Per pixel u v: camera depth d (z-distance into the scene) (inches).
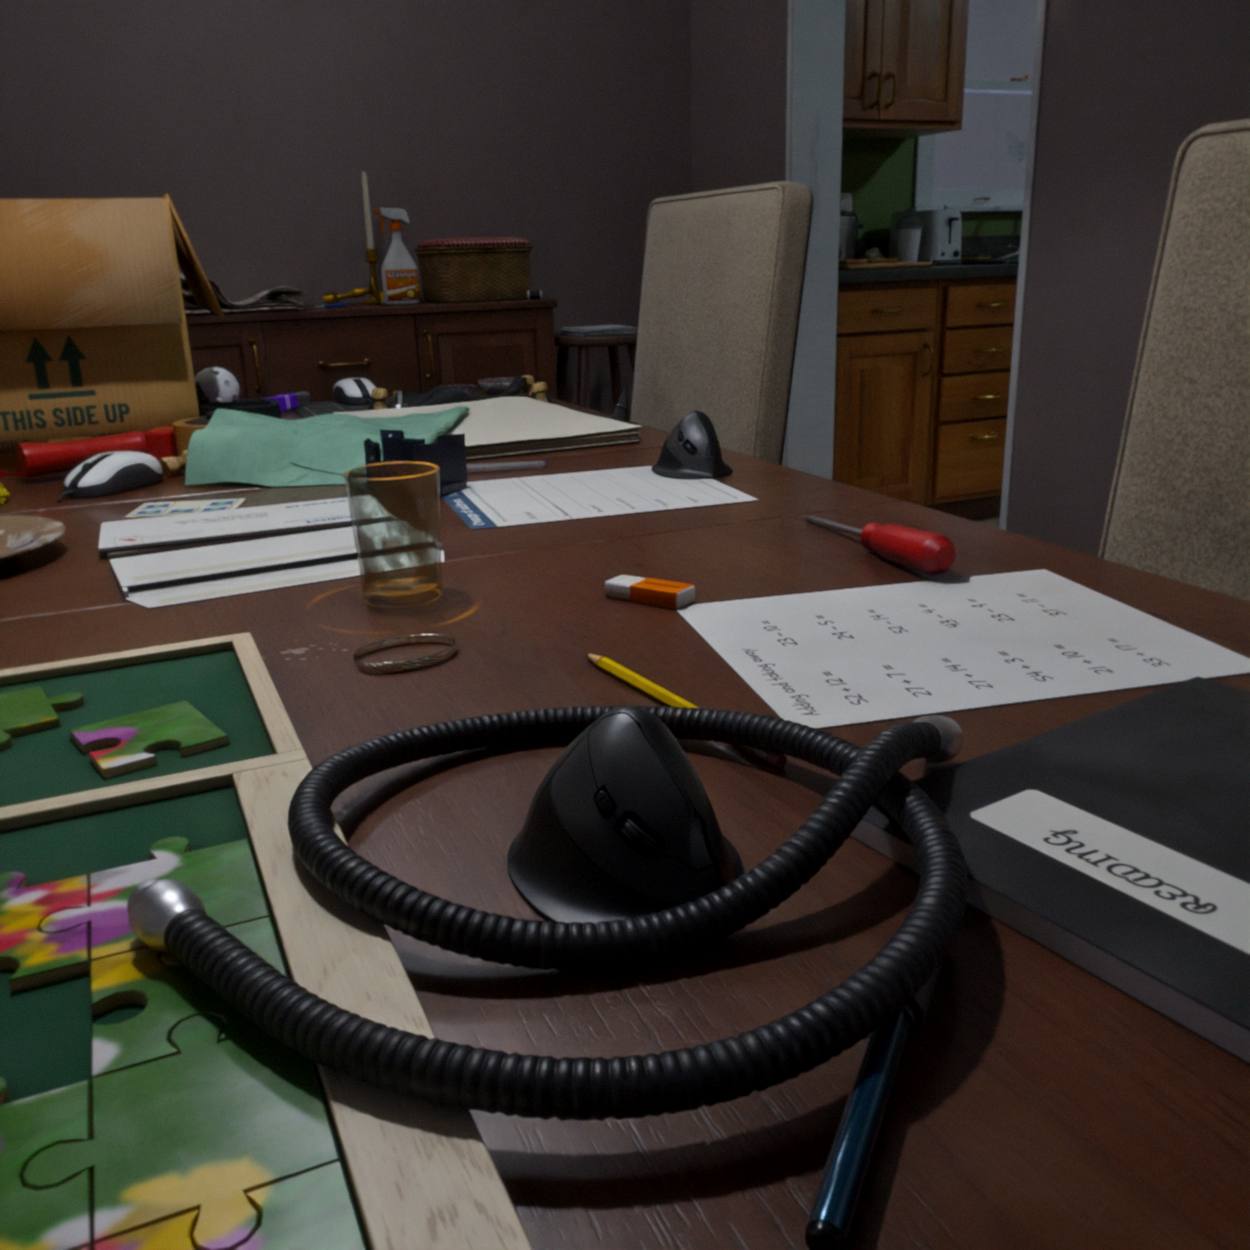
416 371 130.09
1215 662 24.78
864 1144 11.20
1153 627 27.12
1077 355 98.03
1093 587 30.51
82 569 35.44
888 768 16.91
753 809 18.95
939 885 14.31
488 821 18.81
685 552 35.25
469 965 15.00
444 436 44.81
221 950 13.52
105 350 54.29
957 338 152.44
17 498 46.62
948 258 161.79
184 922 14.10
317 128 135.80
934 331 151.58
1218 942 14.28
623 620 28.90
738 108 142.70
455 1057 11.66
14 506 45.06
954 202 177.53
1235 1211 10.87
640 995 14.29
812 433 144.80
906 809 16.75
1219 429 34.42
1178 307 35.66
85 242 52.25
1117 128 90.75
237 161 133.30
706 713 21.04
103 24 124.39
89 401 54.61
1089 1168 11.43
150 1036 13.14
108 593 32.74
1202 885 15.55
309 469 48.71
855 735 21.70
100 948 14.86
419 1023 13.14
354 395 72.66
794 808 18.95
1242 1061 12.85
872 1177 11.39
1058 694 23.28
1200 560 35.31
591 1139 11.99
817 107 132.95
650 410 72.98
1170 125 86.28
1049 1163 11.50
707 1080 11.53
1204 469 34.96
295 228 137.81
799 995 14.20
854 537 36.48
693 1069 11.55
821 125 133.77
